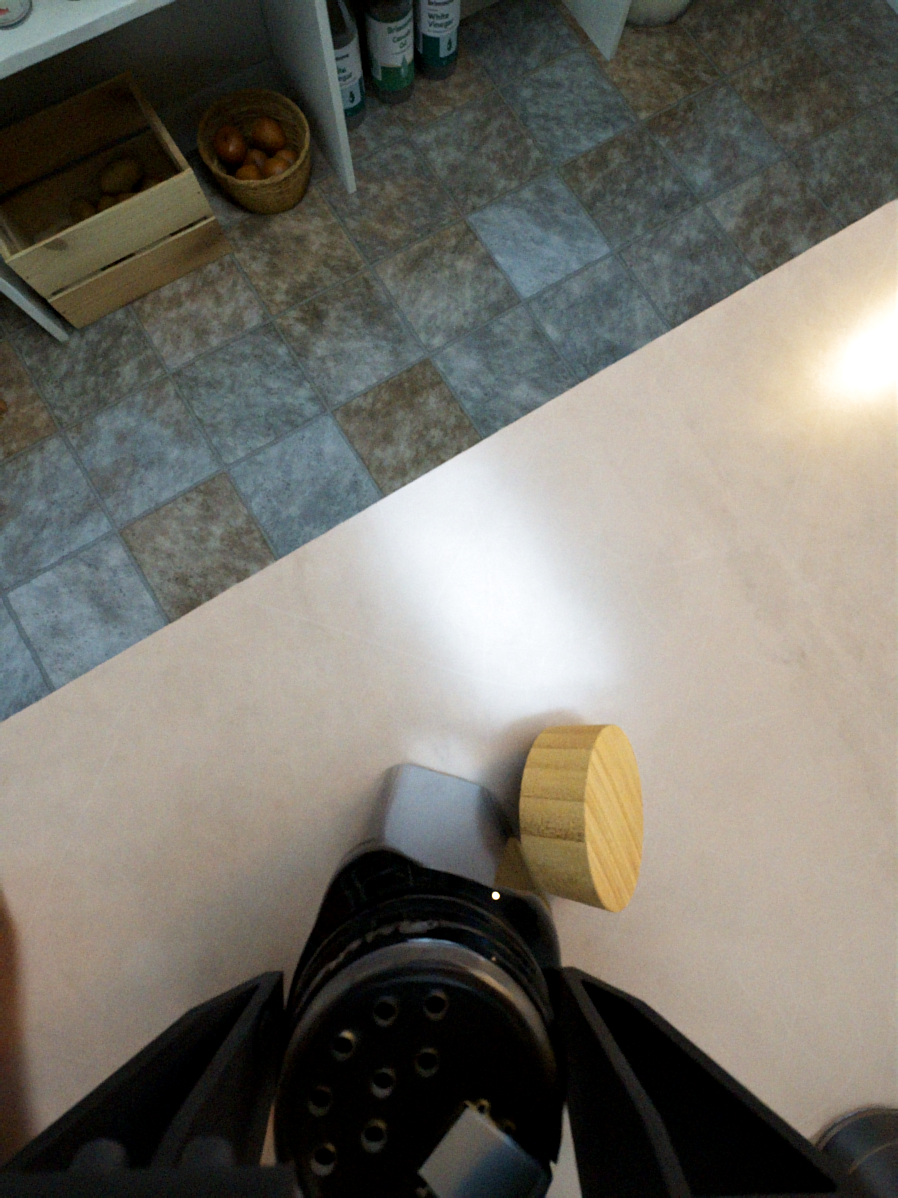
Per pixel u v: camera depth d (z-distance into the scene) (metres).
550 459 0.187
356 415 1.135
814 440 0.191
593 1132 0.074
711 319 0.197
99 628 1.053
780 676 0.178
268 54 1.146
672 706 0.176
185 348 1.145
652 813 0.171
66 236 0.963
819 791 0.173
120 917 0.161
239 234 1.188
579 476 0.186
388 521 0.182
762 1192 0.067
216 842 0.165
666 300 1.198
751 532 0.185
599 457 0.188
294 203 1.192
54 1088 0.154
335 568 0.179
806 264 0.202
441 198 1.217
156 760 0.168
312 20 0.899
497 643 0.177
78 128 1.041
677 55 1.295
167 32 1.022
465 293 1.185
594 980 0.089
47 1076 0.155
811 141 1.271
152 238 1.053
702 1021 0.162
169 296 1.161
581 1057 0.080
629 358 0.194
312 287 1.175
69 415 1.115
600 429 0.189
